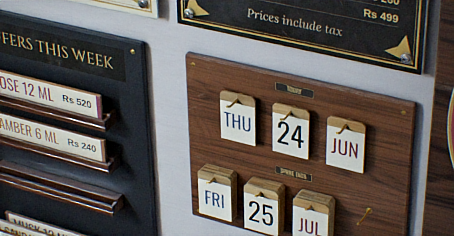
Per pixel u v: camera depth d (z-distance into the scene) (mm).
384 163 1992
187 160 2225
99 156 2260
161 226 2345
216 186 2159
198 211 2251
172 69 2133
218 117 2116
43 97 2254
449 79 1853
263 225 2144
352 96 1957
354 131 1970
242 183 2166
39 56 2252
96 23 2166
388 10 1841
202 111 2127
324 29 1914
